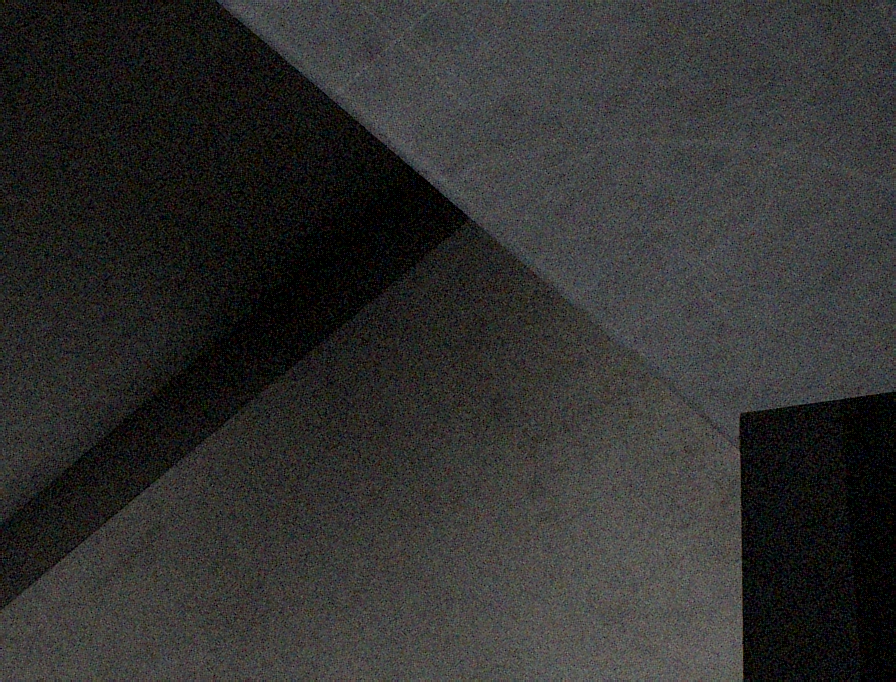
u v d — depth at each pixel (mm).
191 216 1560
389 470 1548
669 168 344
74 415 1652
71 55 1411
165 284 1596
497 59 311
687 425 1447
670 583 1412
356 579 1528
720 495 1417
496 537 1486
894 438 66
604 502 1456
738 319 380
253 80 1495
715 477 1423
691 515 1422
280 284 1649
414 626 1492
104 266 1557
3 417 1620
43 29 1386
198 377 1659
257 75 1493
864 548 62
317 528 1559
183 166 1523
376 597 1515
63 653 1629
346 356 1601
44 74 1412
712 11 323
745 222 362
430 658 1477
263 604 1558
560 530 1465
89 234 1529
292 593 1550
